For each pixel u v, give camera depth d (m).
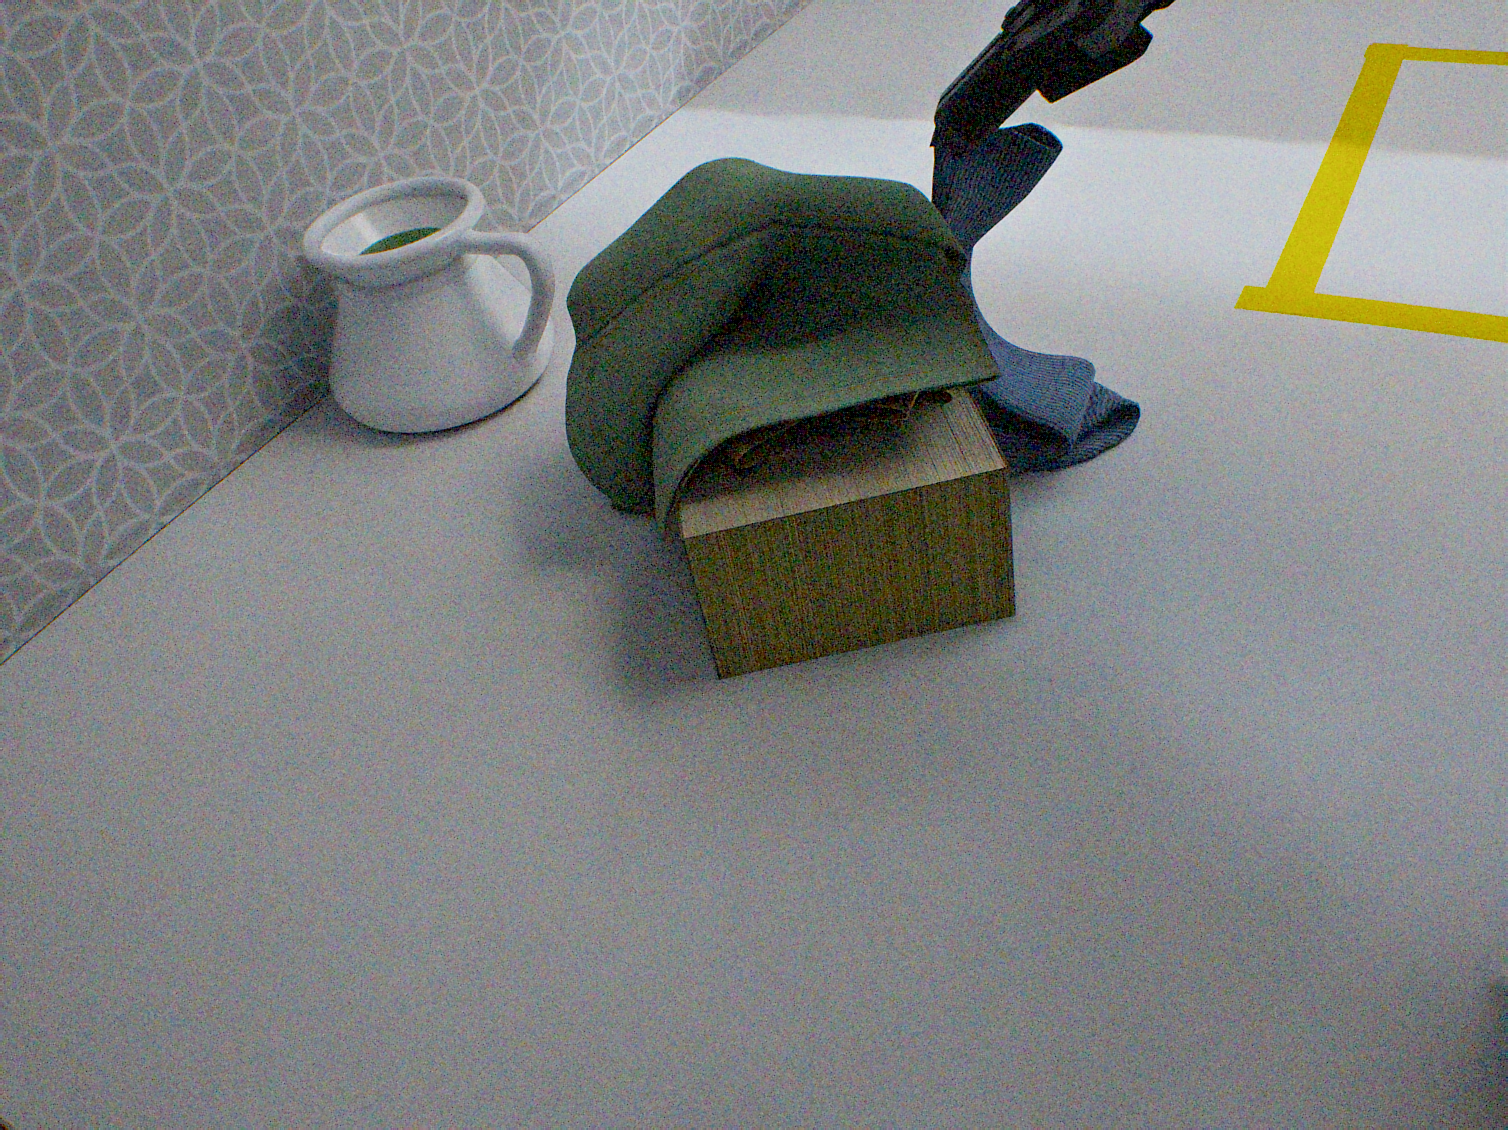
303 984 0.431
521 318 0.679
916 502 0.460
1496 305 0.600
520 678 0.525
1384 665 0.451
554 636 0.541
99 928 0.464
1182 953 0.384
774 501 0.463
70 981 0.448
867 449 0.477
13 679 0.584
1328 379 0.579
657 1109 0.376
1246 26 0.899
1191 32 0.906
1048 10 0.447
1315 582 0.487
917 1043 0.377
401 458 0.666
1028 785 0.440
